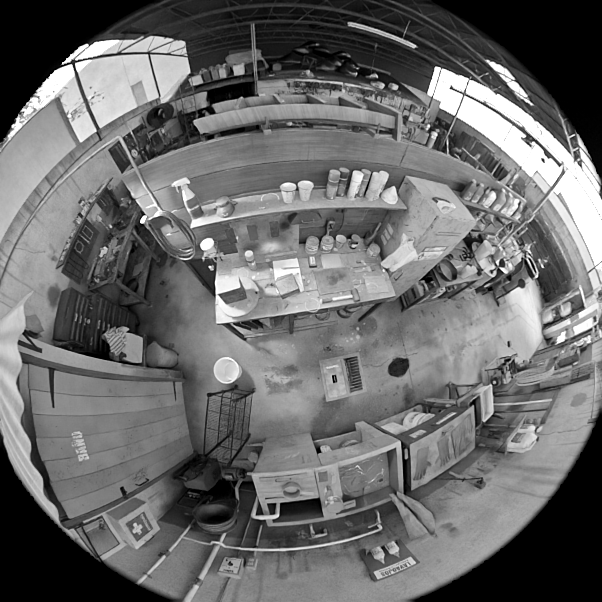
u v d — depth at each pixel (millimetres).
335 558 292
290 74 2654
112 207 1929
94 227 1595
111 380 852
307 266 1571
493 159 2303
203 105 2913
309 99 640
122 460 597
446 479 681
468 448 812
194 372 2015
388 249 1515
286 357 2120
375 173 929
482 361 1970
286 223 1376
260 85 2784
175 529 436
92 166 1235
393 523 483
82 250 1399
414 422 1493
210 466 1354
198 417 1793
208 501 946
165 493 784
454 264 1667
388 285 1509
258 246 1531
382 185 1004
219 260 1590
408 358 2084
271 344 2178
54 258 932
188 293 2429
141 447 852
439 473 766
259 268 1562
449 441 889
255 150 809
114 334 1118
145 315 2286
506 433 653
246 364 2080
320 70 2821
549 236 1809
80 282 1391
